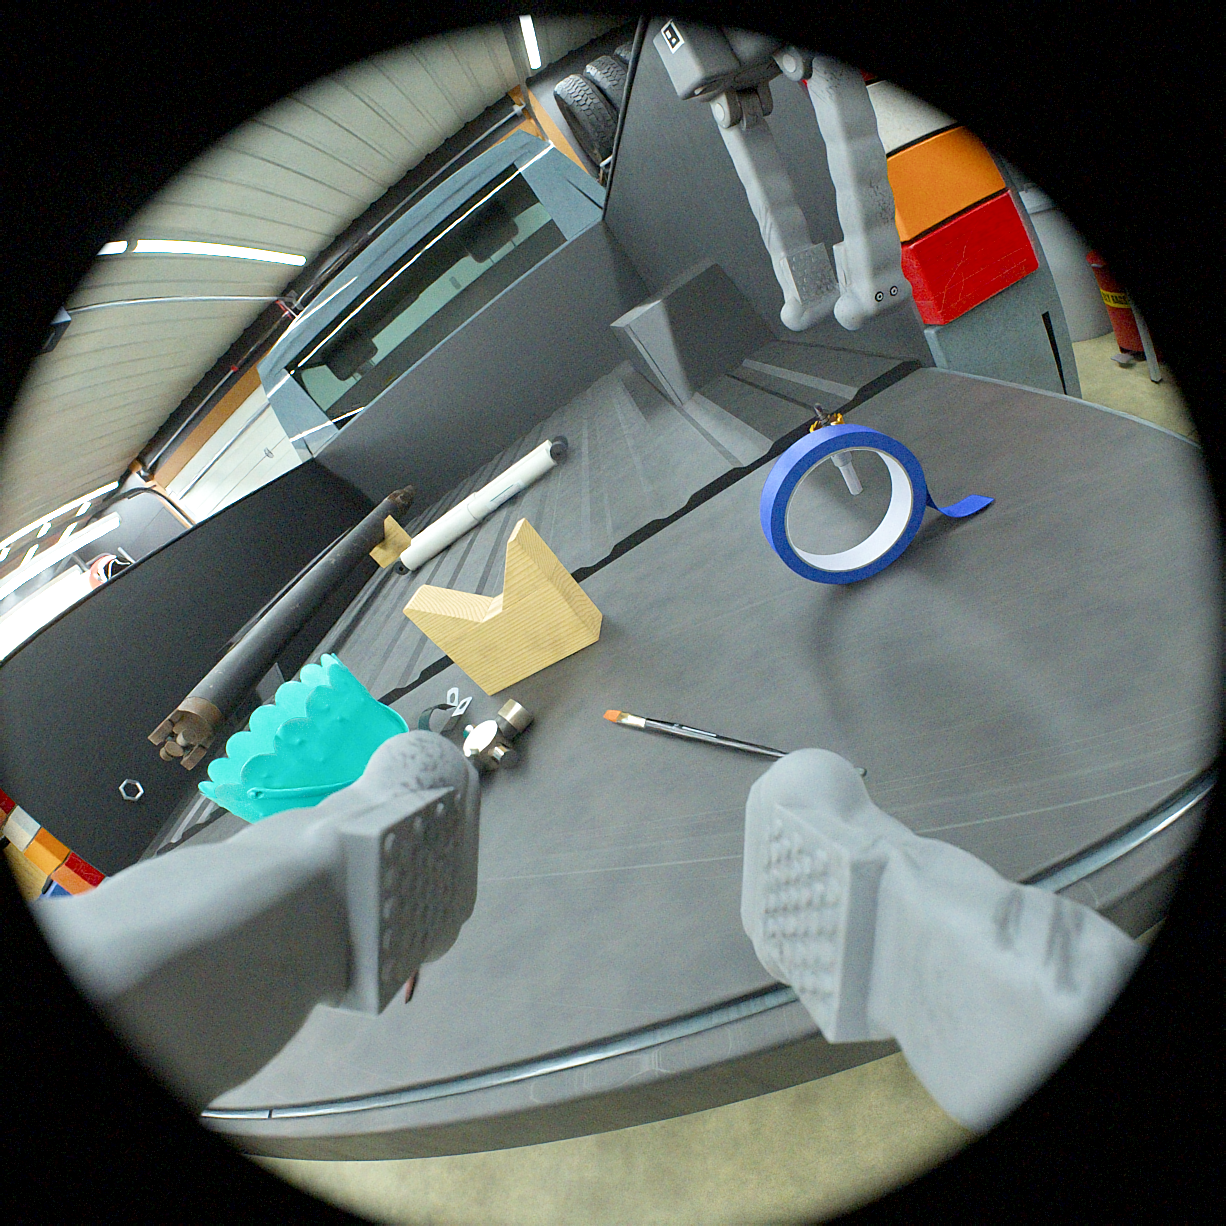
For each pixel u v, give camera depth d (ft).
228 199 9.682
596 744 1.287
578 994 0.823
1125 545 0.793
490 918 1.064
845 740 0.884
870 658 0.979
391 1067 0.909
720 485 2.104
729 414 2.629
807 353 2.631
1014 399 1.281
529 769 1.378
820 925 0.224
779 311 2.958
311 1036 1.090
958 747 0.752
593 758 1.254
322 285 16.253
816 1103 2.691
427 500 8.557
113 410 14.086
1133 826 0.542
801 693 1.020
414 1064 0.888
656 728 1.162
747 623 1.284
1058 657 0.746
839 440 0.994
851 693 0.948
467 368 7.572
